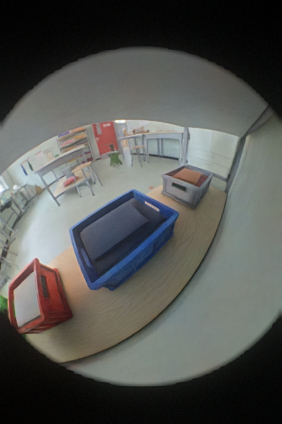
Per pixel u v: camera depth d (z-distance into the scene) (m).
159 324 0.199
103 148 3.261
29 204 1.953
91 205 1.083
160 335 0.127
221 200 0.611
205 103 0.096
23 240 0.762
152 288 0.304
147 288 0.306
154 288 0.303
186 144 0.714
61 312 0.166
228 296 0.085
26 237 0.805
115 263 0.268
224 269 0.168
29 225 1.019
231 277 0.118
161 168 1.714
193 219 0.518
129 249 0.295
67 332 0.127
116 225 0.342
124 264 0.231
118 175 1.675
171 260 0.377
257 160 0.160
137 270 0.342
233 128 0.201
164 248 0.422
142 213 0.401
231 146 0.786
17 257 0.532
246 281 0.070
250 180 0.225
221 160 1.064
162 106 0.170
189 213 0.555
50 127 0.101
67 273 0.348
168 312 0.251
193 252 0.384
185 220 0.521
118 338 0.156
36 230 0.892
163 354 0.051
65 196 1.462
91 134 2.871
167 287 0.299
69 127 0.173
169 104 0.150
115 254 0.284
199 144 1.185
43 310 0.100
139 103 0.146
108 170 2.054
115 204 0.457
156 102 0.142
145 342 0.123
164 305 0.249
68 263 0.389
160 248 0.399
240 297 0.059
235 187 0.522
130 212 0.383
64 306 0.207
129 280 0.335
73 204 1.182
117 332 0.176
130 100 0.122
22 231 0.928
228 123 0.171
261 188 0.126
